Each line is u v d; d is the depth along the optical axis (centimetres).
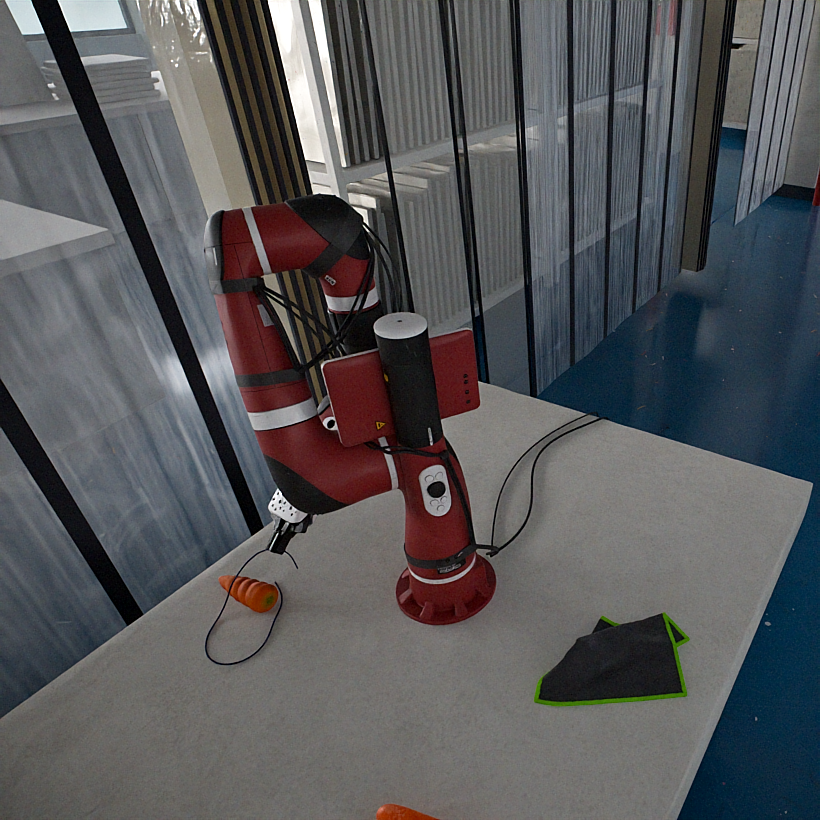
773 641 233.4
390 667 126.7
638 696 123.0
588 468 177.3
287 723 116.9
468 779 109.9
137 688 121.6
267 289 105.2
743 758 199.0
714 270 508.0
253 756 112.0
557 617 137.2
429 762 112.1
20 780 107.8
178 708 118.5
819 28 583.7
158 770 109.6
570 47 270.8
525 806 106.9
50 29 123.1
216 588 140.7
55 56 125.5
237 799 106.4
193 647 128.9
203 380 171.0
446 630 133.8
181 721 116.6
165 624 132.9
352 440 113.8
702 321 436.4
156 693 120.8
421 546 128.0
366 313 117.7
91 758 110.9
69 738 113.6
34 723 115.5
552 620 136.6
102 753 111.6
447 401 120.0
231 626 133.1
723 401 358.6
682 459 181.4
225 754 112.1
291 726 116.5
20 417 137.2
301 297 177.8
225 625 133.2
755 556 152.9
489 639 132.3
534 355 319.5
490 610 138.1
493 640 132.2
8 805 104.6
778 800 189.4
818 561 265.2
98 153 135.6
